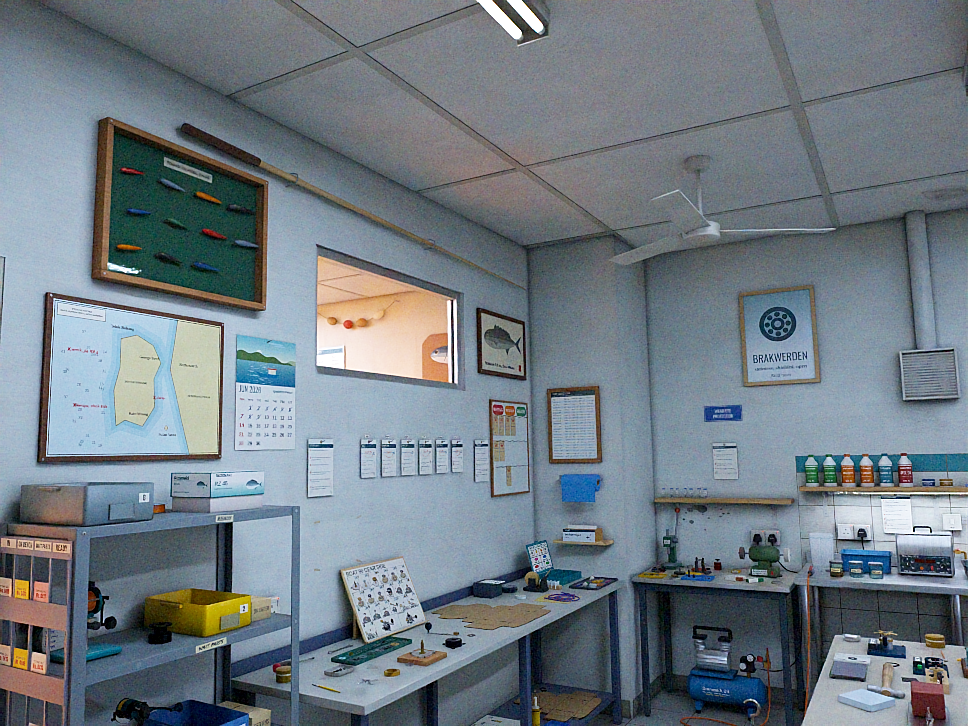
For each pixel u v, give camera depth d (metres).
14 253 2.027
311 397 3.013
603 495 4.481
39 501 1.905
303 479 2.938
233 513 2.182
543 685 4.413
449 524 3.835
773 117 3.001
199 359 2.525
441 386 3.911
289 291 2.948
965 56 2.521
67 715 1.719
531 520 4.658
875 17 2.300
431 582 3.654
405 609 3.257
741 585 4.080
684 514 4.838
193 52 2.433
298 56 2.474
